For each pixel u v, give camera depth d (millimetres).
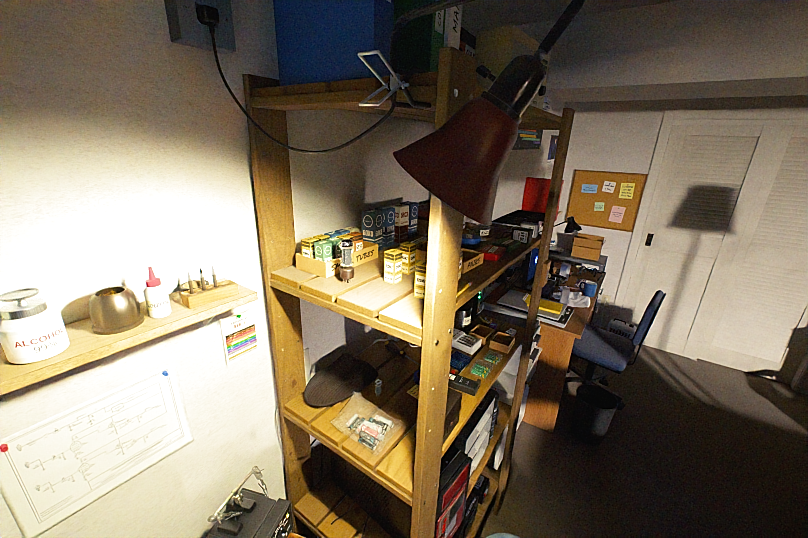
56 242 552
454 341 1284
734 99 2480
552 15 1162
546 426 2212
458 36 739
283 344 937
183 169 679
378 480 804
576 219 3261
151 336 577
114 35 555
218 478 906
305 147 904
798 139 2406
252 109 726
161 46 608
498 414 1534
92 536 688
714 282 2828
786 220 2534
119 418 681
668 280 3012
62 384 597
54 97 515
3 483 562
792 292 2614
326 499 1145
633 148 2886
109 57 556
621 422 2318
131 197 620
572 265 3079
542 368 2126
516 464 1984
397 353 1229
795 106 2326
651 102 2745
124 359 667
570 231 2873
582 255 3102
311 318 1059
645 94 1298
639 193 2931
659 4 1040
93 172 570
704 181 2719
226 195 760
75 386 613
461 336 1313
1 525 571
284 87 663
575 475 1930
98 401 646
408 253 846
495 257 979
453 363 1176
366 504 1080
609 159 3001
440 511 915
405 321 637
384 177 1202
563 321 2011
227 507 780
